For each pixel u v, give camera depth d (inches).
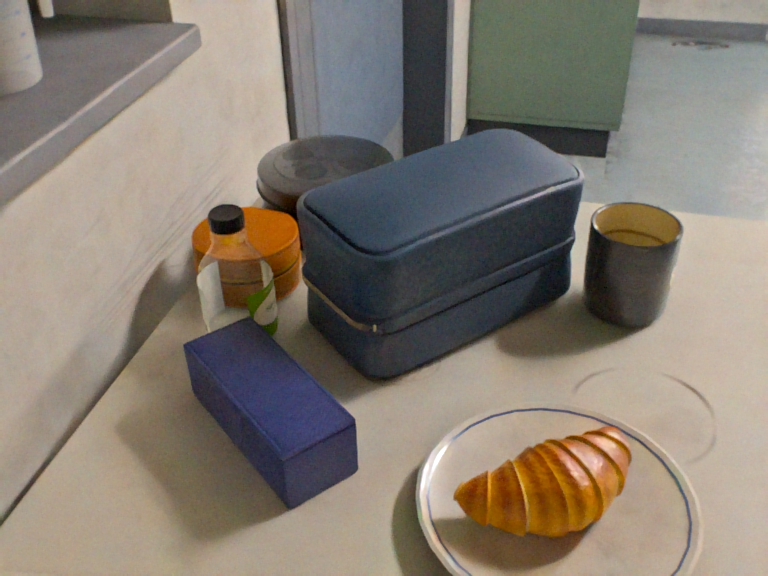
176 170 33.86
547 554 22.43
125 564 22.71
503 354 29.53
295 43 43.65
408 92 89.37
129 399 28.11
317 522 23.71
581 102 101.46
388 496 24.41
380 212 26.65
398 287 26.24
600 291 30.06
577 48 97.90
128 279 31.34
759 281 32.76
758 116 114.28
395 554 22.75
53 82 27.02
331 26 63.16
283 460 22.84
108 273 29.94
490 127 106.88
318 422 23.76
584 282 30.98
